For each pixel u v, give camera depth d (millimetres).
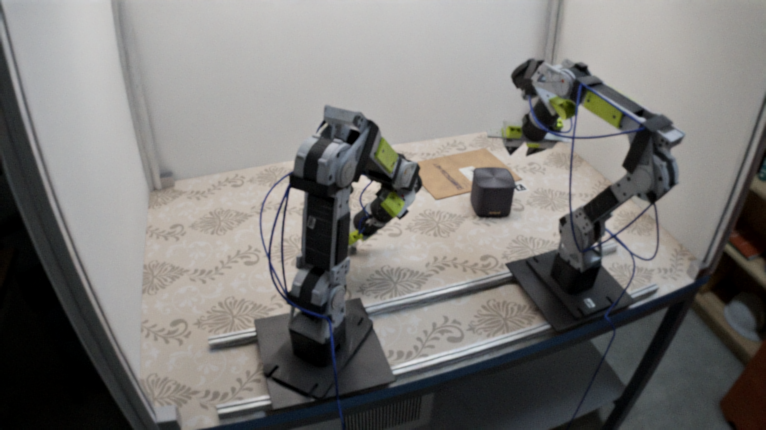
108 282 840
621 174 1453
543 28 1614
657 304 1105
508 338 981
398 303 1067
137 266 1113
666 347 1310
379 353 948
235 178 1519
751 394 1458
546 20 1594
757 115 895
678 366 1846
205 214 1365
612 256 1213
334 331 896
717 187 1090
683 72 1127
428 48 1536
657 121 790
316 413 892
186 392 887
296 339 897
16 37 519
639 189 826
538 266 1134
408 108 1633
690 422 1610
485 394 1547
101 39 1013
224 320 1046
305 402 854
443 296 1100
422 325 1041
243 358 963
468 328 1032
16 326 1426
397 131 1668
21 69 456
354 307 1048
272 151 1567
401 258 1218
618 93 871
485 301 1096
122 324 873
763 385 1401
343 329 922
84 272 611
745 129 971
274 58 1406
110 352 667
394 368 925
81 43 841
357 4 1391
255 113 1480
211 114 1436
